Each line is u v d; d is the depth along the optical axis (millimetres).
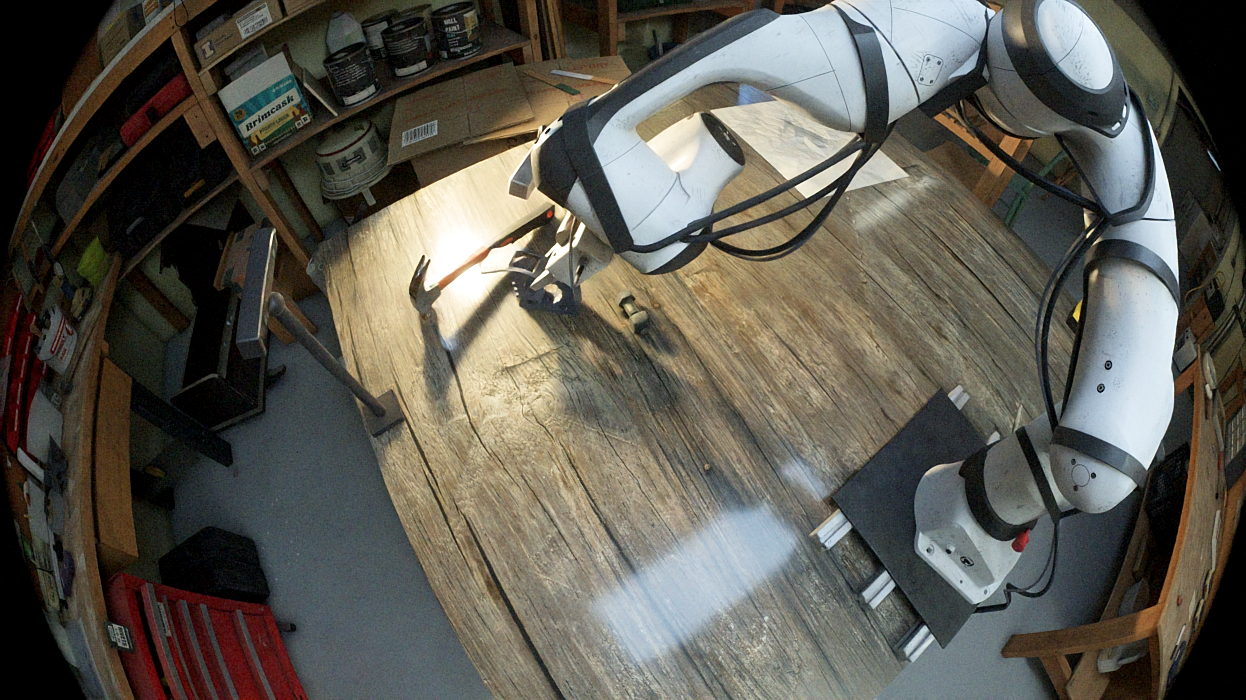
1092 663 684
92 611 310
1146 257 163
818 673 470
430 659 1088
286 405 1488
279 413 1471
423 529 569
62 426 510
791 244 423
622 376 685
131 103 567
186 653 545
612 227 379
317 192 1830
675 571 547
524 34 1387
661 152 418
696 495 596
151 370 1453
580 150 331
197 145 929
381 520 1293
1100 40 99
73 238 814
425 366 695
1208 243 1530
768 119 1057
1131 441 182
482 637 501
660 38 2128
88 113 377
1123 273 192
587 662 489
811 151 988
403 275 792
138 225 867
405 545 1258
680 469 614
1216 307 993
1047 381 296
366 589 1180
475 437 637
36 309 499
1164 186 131
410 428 642
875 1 217
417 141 1153
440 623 1146
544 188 369
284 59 918
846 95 263
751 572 543
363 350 711
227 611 806
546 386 677
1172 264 147
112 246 943
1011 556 417
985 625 1064
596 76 1322
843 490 557
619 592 534
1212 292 1025
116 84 431
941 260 819
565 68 1363
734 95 1121
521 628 509
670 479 608
